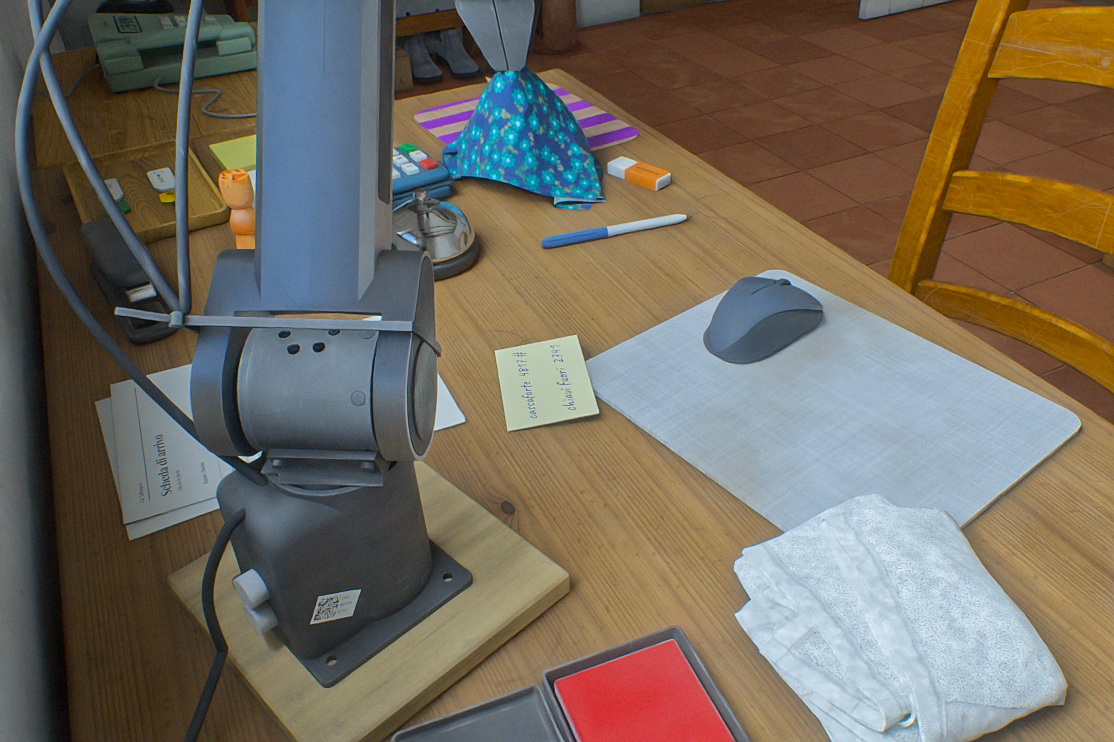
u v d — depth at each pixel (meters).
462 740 0.415
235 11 2.893
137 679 0.450
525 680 0.442
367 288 0.387
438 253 0.731
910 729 0.397
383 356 0.374
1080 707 0.422
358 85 0.383
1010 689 0.403
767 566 0.474
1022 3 0.912
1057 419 0.576
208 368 0.378
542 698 0.425
